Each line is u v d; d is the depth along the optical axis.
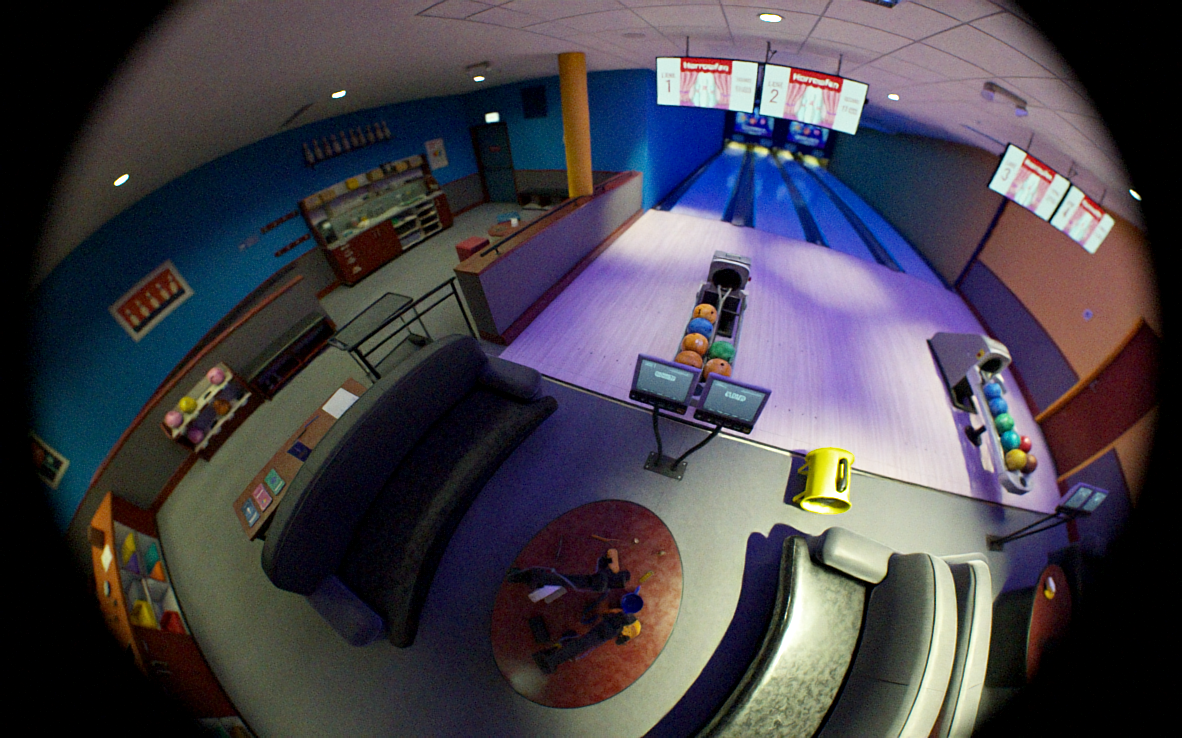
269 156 2.565
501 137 5.712
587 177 3.757
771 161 13.171
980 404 1.712
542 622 1.026
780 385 2.601
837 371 2.666
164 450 1.511
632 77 3.830
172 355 2.096
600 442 2.319
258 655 0.770
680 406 1.513
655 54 2.581
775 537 1.649
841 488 1.455
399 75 2.120
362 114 3.511
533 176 6.118
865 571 0.981
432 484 1.652
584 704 0.737
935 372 2.506
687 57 1.859
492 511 1.921
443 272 4.463
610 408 2.548
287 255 3.487
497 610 1.074
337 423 1.430
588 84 4.168
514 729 0.825
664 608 1.068
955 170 3.584
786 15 0.931
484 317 2.930
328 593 0.969
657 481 2.057
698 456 2.177
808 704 0.608
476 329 3.378
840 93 1.532
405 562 1.275
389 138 4.092
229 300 2.802
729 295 3.014
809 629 0.910
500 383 2.092
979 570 0.576
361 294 4.231
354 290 4.363
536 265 3.238
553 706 0.728
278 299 2.741
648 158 5.030
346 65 1.294
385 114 3.874
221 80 0.556
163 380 1.987
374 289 4.300
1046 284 1.662
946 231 4.183
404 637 0.977
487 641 1.255
